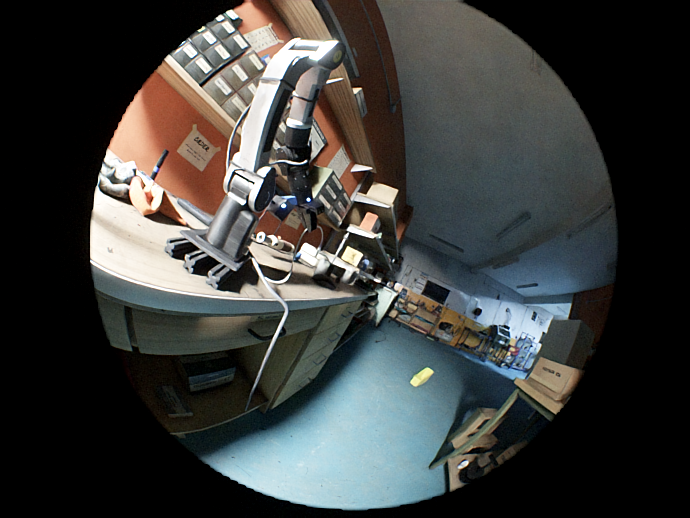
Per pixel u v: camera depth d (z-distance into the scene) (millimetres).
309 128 292
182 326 118
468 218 2987
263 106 157
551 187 926
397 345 2819
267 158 232
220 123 327
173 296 95
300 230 1148
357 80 824
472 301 4948
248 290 230
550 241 1351
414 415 876
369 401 989
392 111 1392
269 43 250
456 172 2130
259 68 263
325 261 737
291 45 110
